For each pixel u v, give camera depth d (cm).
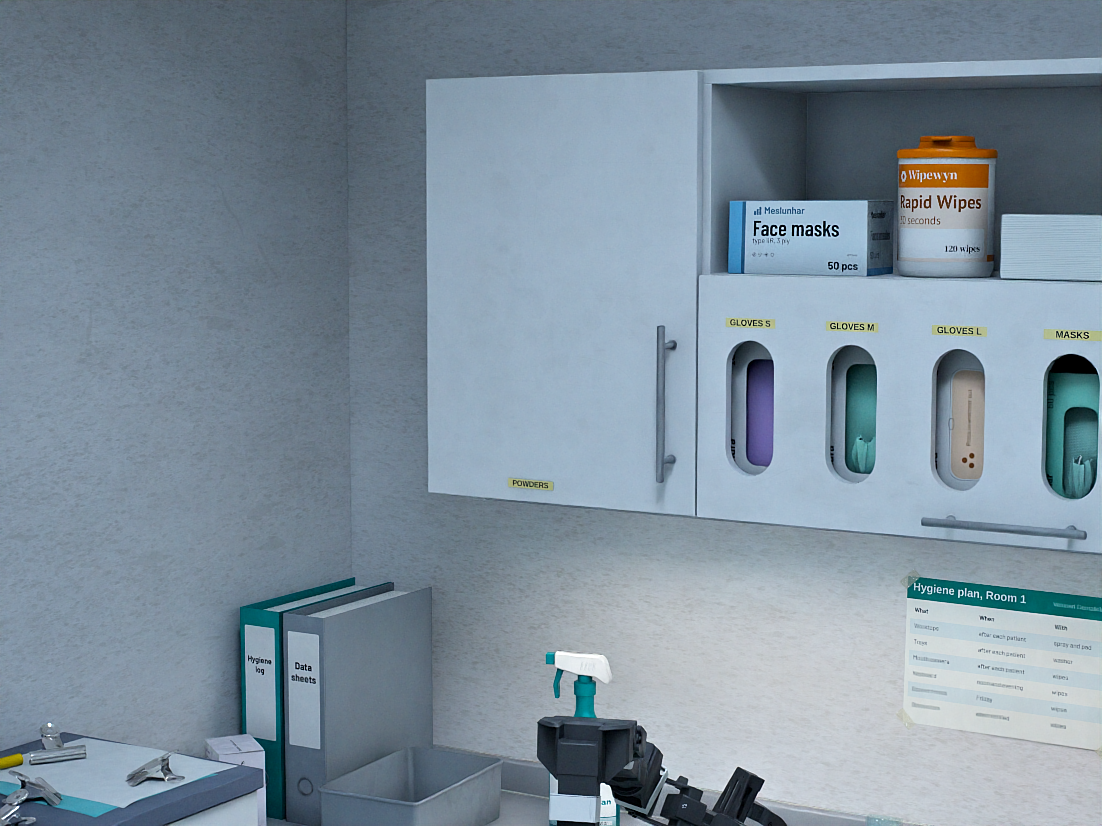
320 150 329.4
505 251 282.5
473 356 286.8
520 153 279.9
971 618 287.1
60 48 279.2
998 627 285.2
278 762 312.0
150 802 253.3
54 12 277.8
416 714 327.9
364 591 326.3
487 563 328.3
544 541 322.4
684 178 267.4
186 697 308.8
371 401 337.3
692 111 266.0
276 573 325.7
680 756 313.3
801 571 300.1
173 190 300.3
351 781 306.4
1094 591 277.8
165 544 303.0
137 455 296.8
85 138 284.3
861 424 264.9
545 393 281.2
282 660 310.8
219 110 307.9
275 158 319.8
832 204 261.5
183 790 258.5
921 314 252.5
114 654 294.9
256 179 316.2
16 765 268.3
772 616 303.2
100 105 286.4
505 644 327.9
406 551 336.3
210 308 308.7
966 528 248.3
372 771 311.6
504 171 281.5
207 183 306.6
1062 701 281.3
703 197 268.4
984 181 254.8
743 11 296.9
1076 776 281.4
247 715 314.4
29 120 275.1
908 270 257.7
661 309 270.9
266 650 311.3
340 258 335.4
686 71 265.9
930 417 253.1
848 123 289.0
